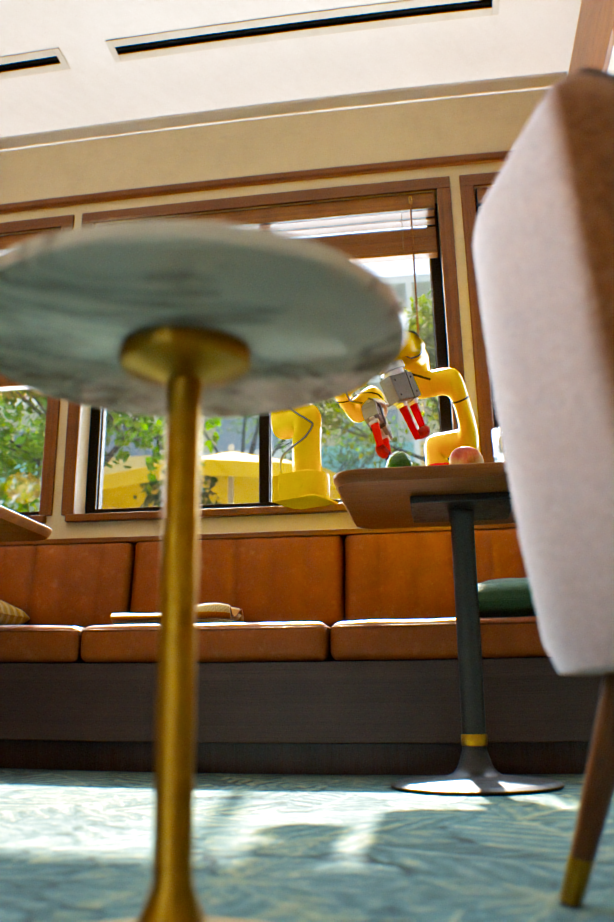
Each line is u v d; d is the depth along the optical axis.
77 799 1.889
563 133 0.694
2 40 3.467
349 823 1.523
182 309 0.717
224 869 1.105
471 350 3.421
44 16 3.345
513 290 0.829
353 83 3.742
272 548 3.193
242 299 0.700
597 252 0.653
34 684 2.740
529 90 3.705
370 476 2.072
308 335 0.769
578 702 2.444
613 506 0.649
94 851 1.232
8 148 4.098
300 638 2.618
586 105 0.684
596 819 0.872
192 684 0.715
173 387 0.783
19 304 0.706
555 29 3.413
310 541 3.178
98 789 2.110
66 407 3.666
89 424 3.730
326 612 3.054
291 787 2.175
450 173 3.657
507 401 0.870
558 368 0.730
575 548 0.731
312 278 0.665
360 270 0.682
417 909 0.880
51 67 3.624
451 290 3.492
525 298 0.797
